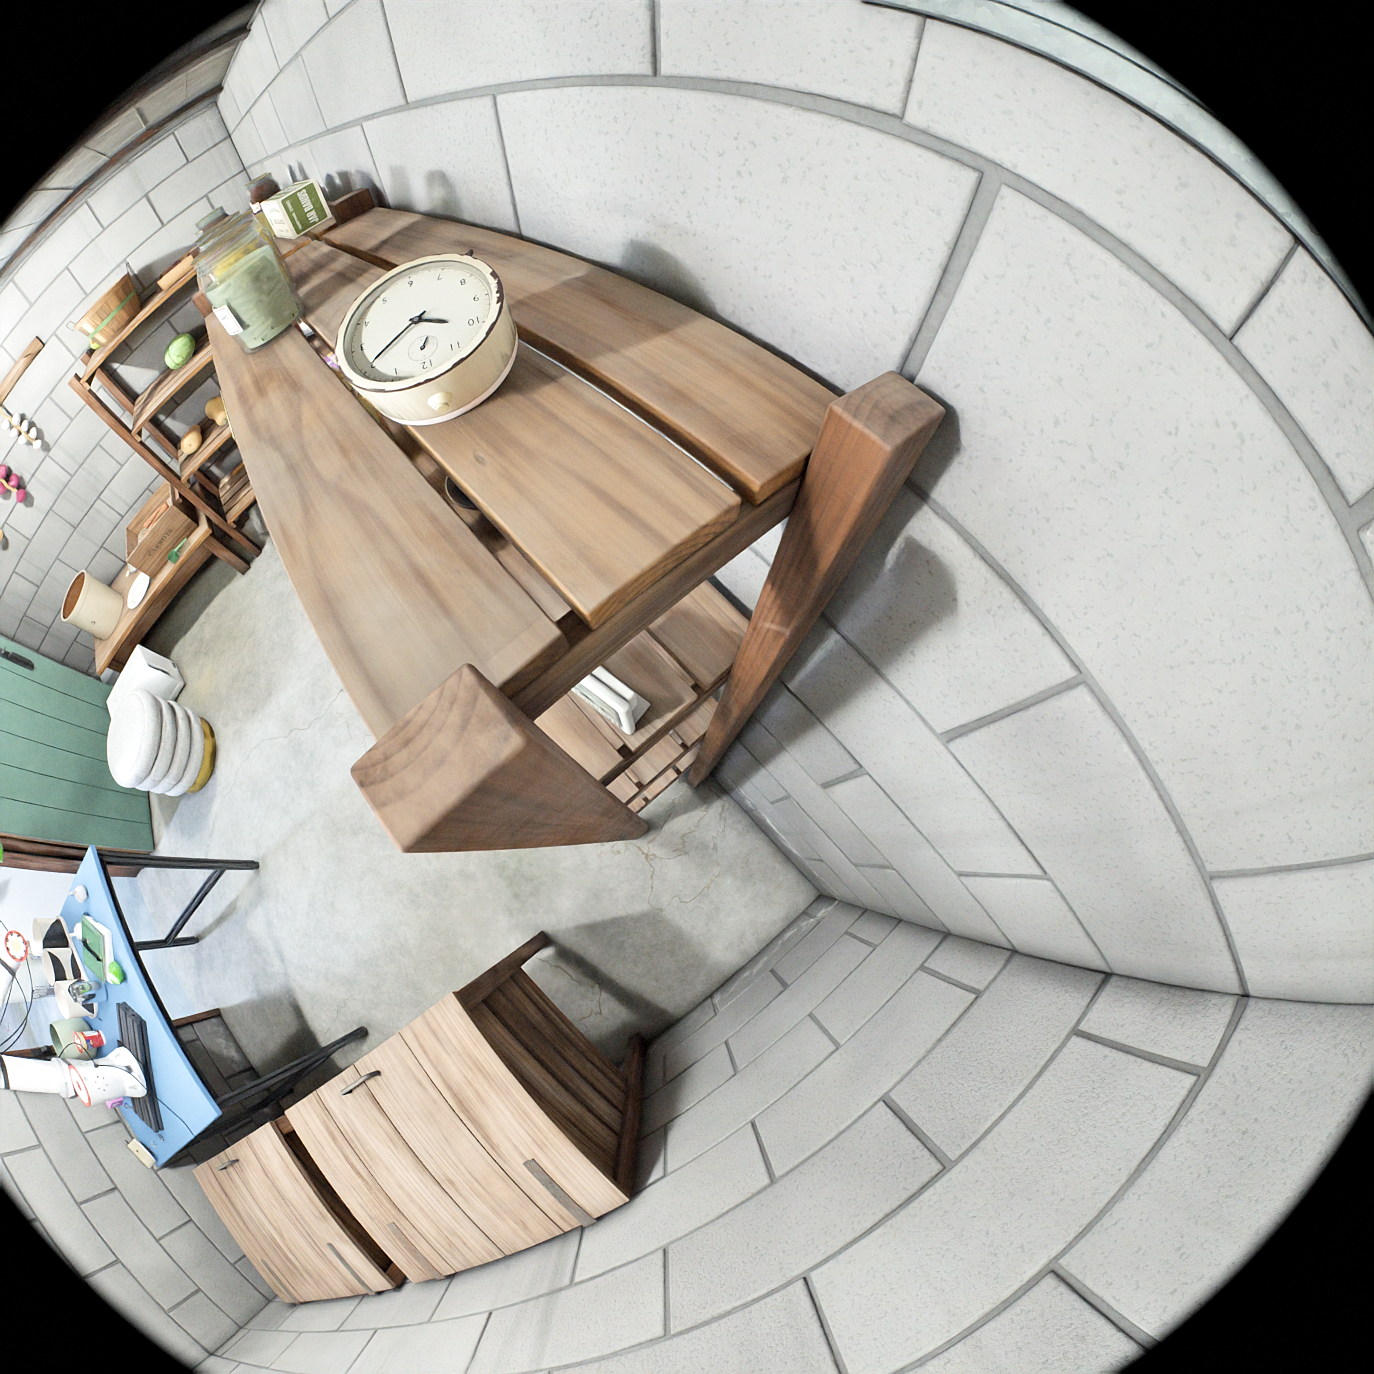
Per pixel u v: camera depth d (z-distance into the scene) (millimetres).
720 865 1568
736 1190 499
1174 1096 160
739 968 1477
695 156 169
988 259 122
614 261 294
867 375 232
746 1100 739
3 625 917
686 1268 370
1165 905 246
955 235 125
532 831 268
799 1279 271
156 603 1548
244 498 1686
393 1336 286
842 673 513
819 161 133
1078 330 115
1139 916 283
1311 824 97
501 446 237
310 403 261
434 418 237
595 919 1527
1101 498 163
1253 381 58
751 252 213
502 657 205
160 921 1455
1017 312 133
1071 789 303
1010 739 340
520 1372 206
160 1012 663
